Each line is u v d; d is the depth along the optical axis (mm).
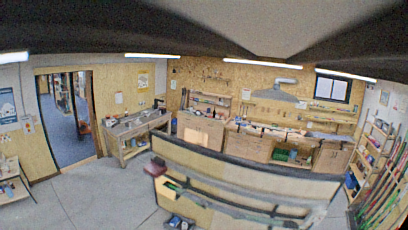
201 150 1455
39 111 1746
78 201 1584
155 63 4480
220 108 4187
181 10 586
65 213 1209
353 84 2341
